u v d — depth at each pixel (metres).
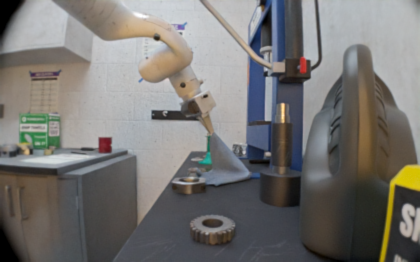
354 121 0.204
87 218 0.779
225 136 1.495
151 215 0.346
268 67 0.603
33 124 1.234
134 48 1.440
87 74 1.416
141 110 1.449
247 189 0.517
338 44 0.853
